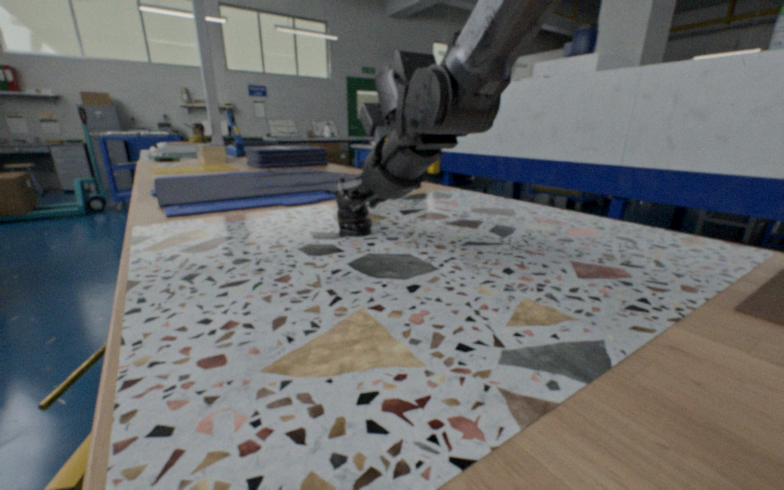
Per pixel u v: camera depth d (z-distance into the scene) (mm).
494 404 252
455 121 316
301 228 690
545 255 552
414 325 353
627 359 305
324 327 348
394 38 8583
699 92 1533
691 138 1582
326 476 199
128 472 201
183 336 332
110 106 5580
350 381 274
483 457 213
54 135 5776
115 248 3067
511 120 2337
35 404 1344
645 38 4186
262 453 213
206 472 201
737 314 381
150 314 370
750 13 7681
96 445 219
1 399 1367
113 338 329
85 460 726
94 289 2294
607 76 1819
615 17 4388
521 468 206
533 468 206
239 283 445
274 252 556
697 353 313
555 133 2102
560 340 330
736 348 321
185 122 6712
